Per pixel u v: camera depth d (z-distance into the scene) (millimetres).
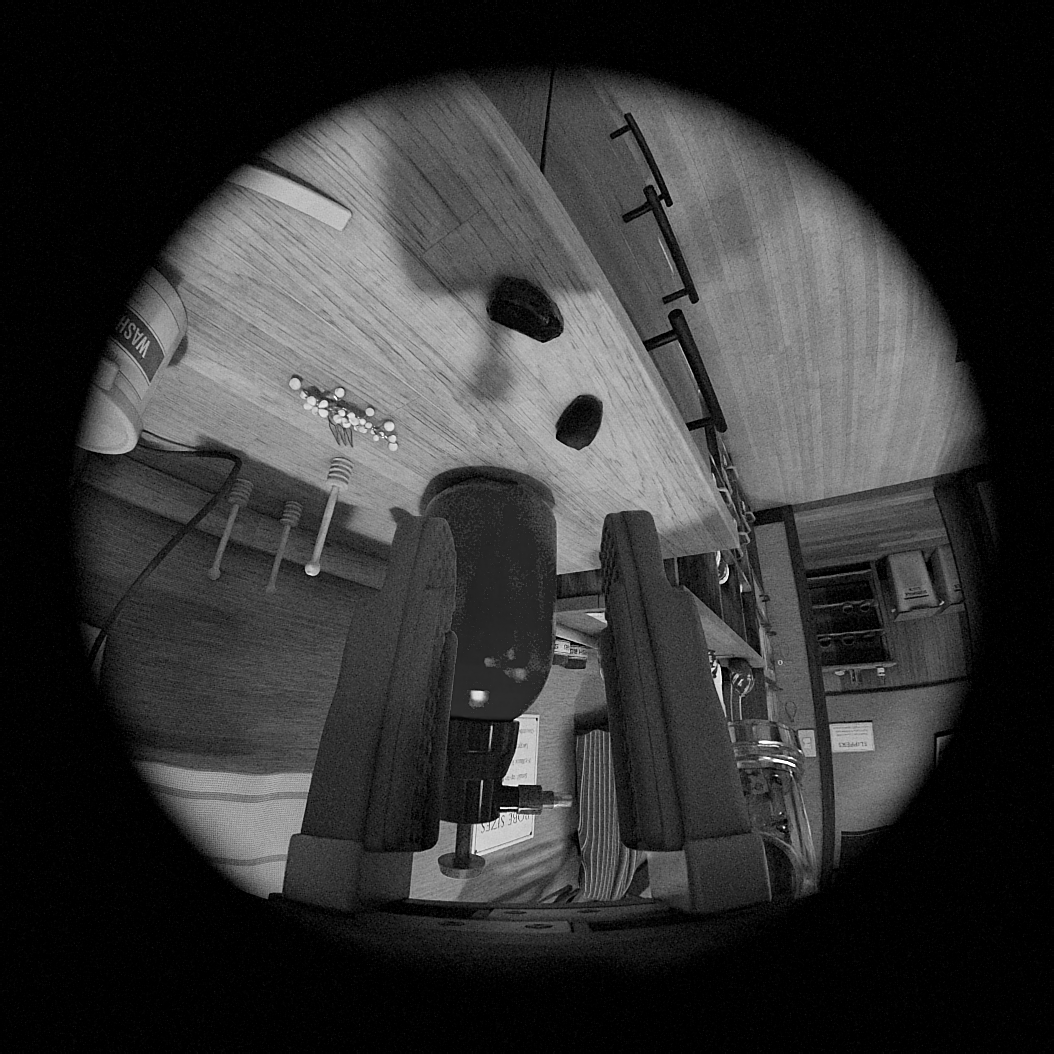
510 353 246
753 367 1289
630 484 383
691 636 77
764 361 1260
